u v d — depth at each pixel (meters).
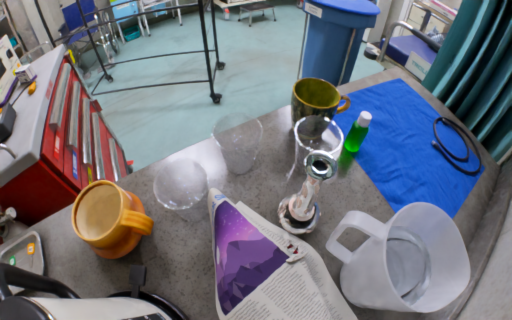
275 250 0.230
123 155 1.268
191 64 2.101
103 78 2.071
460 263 0.268
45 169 0.399
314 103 0.442
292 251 0.229
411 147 0.430
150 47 2.396
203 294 0.282
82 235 0.258
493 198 0.327
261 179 0.389
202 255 0.315
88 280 0.276
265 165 0.405
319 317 0.185
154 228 0.336
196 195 0.371
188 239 0.329
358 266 0.227
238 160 0.411
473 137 0.458
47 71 0.526
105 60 2.320
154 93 1.852
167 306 0.252
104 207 0.338
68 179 0.481
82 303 0.136
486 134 0.446
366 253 0.215
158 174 0.394
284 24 2.695
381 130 0.456
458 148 0.431
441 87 0.536
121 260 0.302
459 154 0.420
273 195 0.372
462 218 0.328
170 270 0.300
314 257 0.297
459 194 0.358
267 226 0.336
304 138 0.435
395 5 2.110
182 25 2.747
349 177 0.390
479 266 0.203
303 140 0.437
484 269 0.199
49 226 0.321
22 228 0.390
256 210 0.357
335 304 0.269
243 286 0.208
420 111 0.501
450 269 0.275
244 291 0.205
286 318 0.189
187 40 2.436
